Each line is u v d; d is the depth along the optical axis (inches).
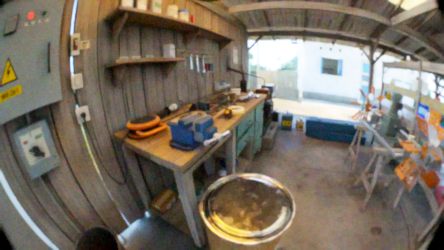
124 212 34.77
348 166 60.66
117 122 33.64
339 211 37.50
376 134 40.66
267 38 131.03
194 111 49.04
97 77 26.93
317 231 33.09
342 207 38.66
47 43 11.06
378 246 15.02
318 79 214.23
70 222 17.47
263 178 29.64
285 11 81.42
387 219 21.90
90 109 26.42
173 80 50.68
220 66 79.71
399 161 46.80
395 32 42.17
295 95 235.46
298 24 93.64
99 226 21.50
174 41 47.62
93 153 27.51
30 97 10.08
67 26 16.47
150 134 28.54
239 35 98.97
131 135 29.97
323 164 67.20
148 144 27.64
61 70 18.31
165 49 41.44
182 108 53.38
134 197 38.86
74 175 22.27
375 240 18.05
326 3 54.39
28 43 7.24
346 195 43.46
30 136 11.04
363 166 56.80
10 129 7.31
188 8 49.85
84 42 21.63
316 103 199.00
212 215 21.14
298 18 85.50
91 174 26.60
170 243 34.10
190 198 26.18
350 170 57.27
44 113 15.81
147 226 39.04
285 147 88.81
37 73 10.72
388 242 13.07
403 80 100.24
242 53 107.84
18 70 6.70
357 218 30.90
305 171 64.59
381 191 36.07
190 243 34.88
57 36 12.49
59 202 16.87
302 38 113.65
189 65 57.11
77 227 19.40
